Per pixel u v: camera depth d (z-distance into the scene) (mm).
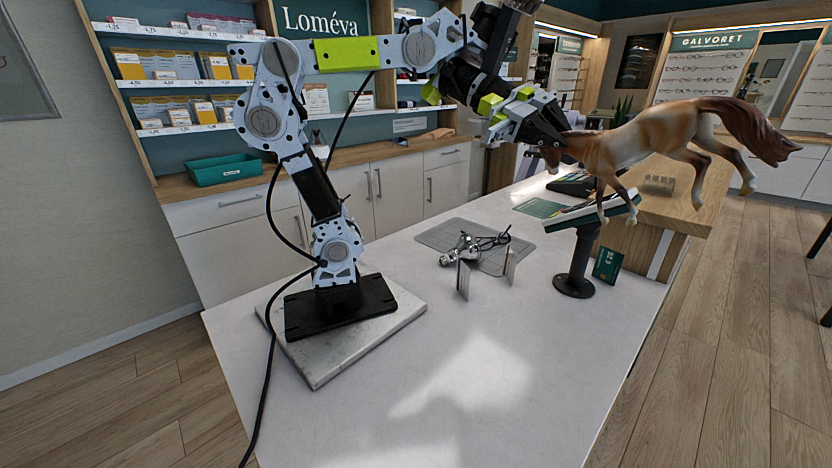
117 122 1432
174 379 1492
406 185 2286
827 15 3004
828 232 2354
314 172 450
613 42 4516
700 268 2348
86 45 1296
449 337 550
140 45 1394
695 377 1489
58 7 1217
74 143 1360
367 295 618
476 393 452
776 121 3604
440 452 380
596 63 4314
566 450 382
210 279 1537
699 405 1361
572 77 4443
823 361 1570
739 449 1198
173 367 1555
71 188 1396
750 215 3256
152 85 1292
